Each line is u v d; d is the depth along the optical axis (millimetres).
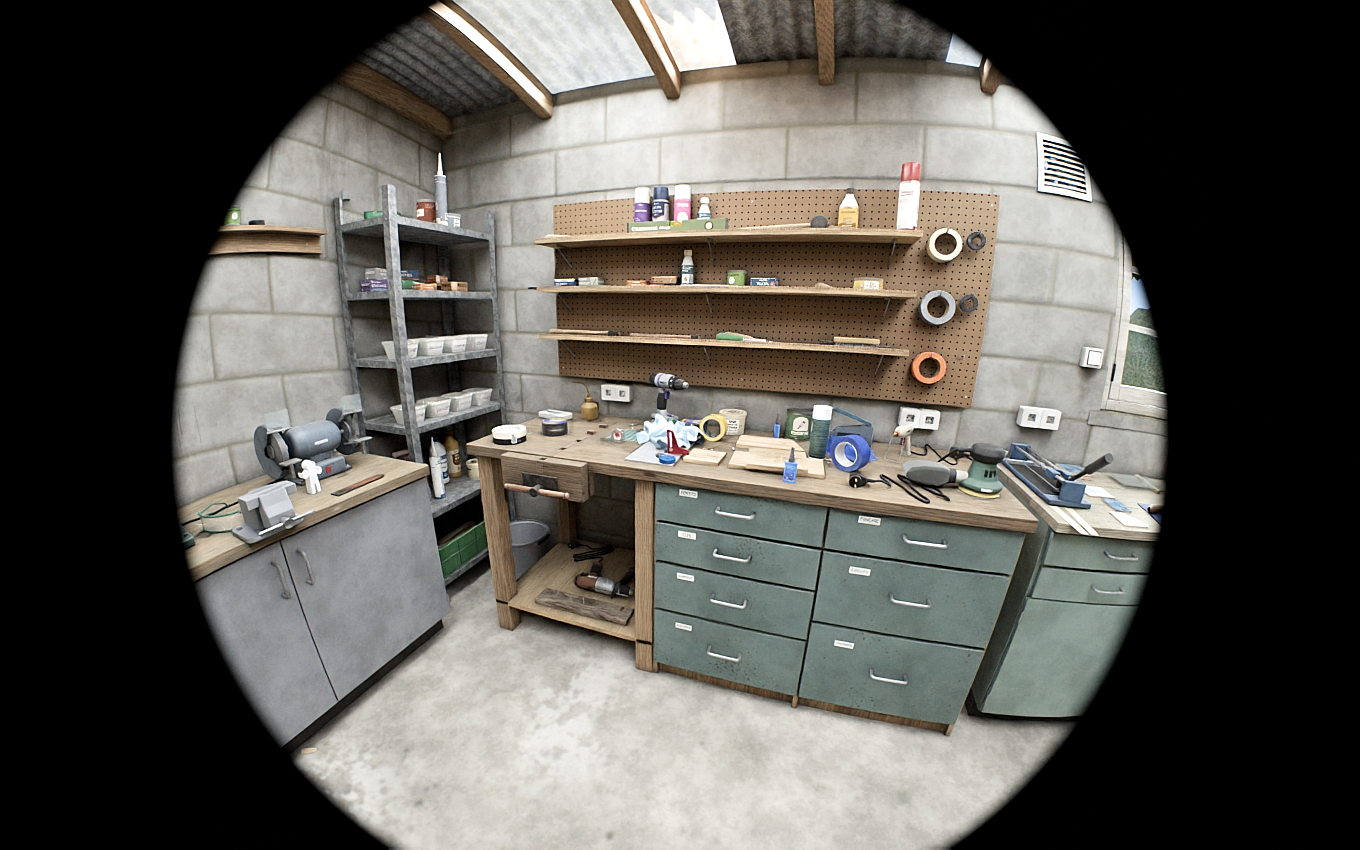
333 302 1633
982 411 1587
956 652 1234
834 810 1124
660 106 1653
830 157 1519
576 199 1872
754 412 1878
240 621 975
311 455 1391
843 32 1280
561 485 1438
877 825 1062
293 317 1483
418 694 1486
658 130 1684
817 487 1264
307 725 1157
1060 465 1454
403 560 1544
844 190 1501
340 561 1295
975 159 1362
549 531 2289
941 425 1649
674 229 1601
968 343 1505
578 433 1773
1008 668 1255
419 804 1083
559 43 1460
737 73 1531
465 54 1492
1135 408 1401
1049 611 1170
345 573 1314
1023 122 1258
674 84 1546
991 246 1393
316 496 1286
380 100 1588
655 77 1625
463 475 2305
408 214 1904
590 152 1794
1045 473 1275
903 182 1335
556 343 2098
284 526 1004
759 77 1514
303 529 1172
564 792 1181
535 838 1036
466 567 2103
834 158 1516
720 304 1758
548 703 1502
